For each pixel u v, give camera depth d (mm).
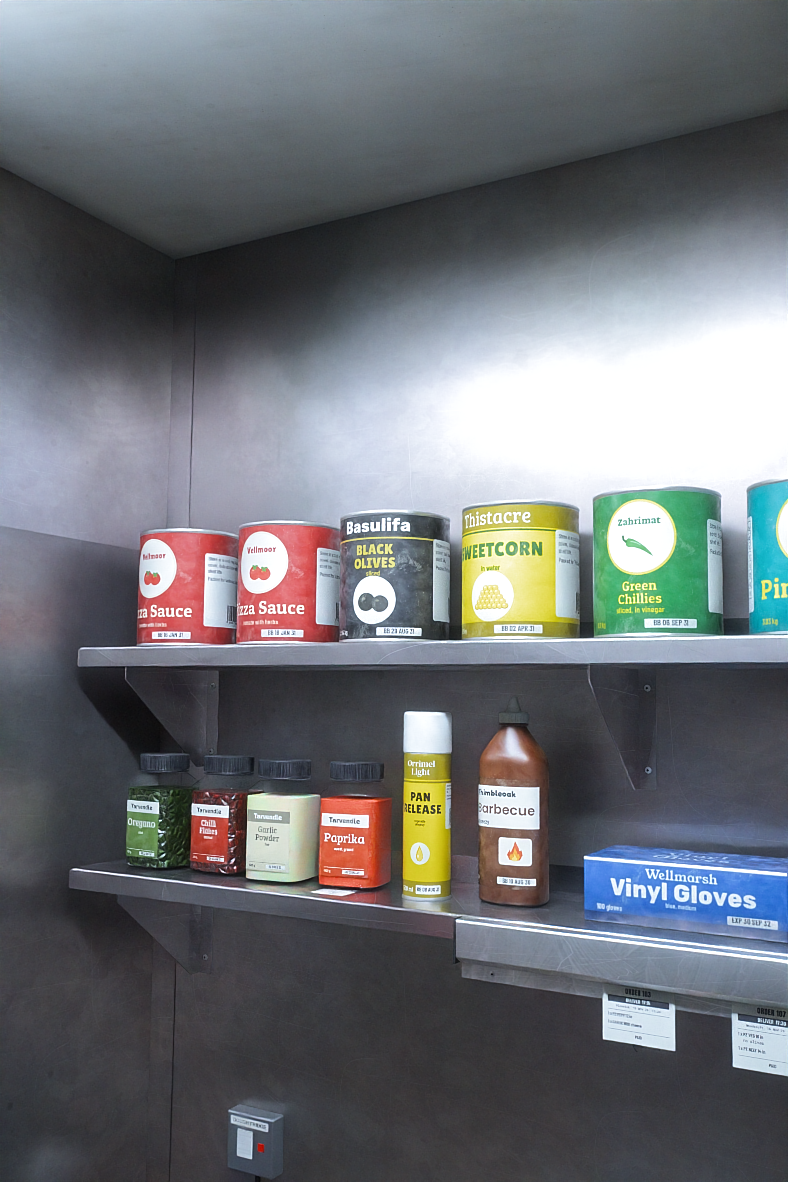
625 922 1267
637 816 1447
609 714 1352
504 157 1569
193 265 1927
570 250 1569
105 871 1608
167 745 1857
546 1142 1468
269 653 1492
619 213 1537
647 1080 1409
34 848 1621
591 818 1478
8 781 1584
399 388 1691
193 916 1771
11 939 1578
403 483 1672
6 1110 1559
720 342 1449
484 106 1436
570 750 1501
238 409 1847
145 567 1669
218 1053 1747
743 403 1427
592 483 1520
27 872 1608
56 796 1662
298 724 1728
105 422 1783
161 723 1724
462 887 1507
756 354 1424
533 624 1366
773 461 1401
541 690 1530
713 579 1290
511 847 1374
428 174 1623
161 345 1909
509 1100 1499
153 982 1825
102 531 1768
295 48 1313
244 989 1733
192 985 1785
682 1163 1378
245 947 1739
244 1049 1723
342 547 1511
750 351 1428
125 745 1794
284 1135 1672
